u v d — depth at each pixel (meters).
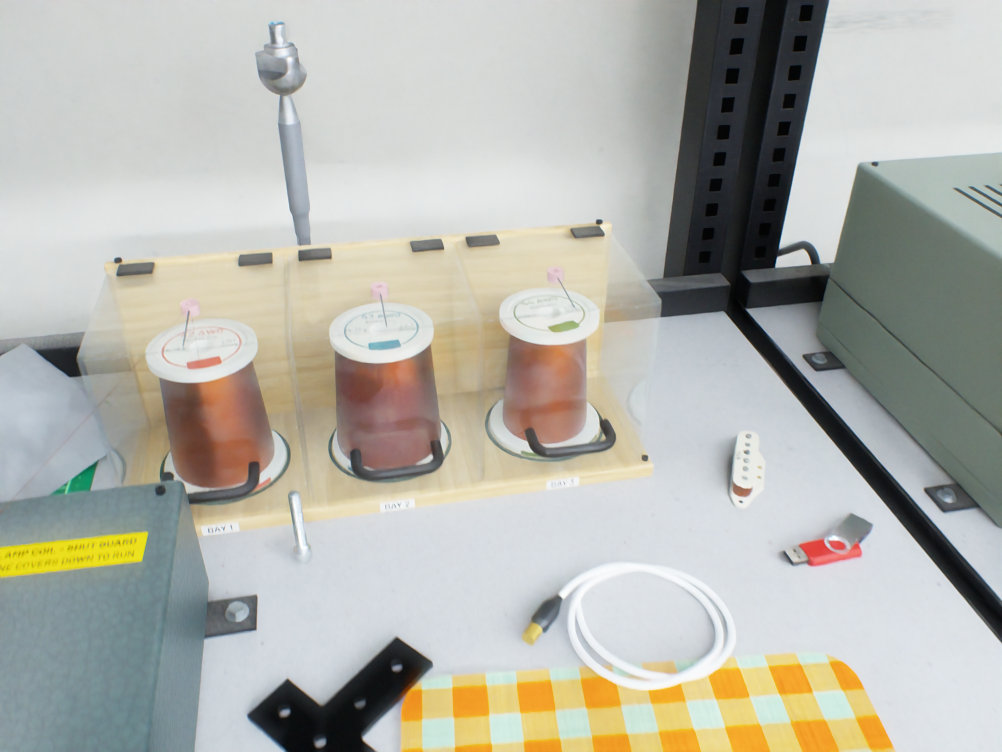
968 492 0.655
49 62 0.787
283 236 0.922
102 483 0.664
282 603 0.569
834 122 0.982
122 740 0.382
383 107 0.870
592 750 0.480
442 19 0.836
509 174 0.936
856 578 0.592
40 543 0.480
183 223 0.892
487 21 0.845
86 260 0.893
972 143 1.034
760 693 0.512
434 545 0.614
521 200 0.955
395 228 0.943
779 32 0.770
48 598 0.448
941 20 0.941
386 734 0.492
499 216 0.960
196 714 0.489
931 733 0.496
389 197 0.922
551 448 0.610
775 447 0.708
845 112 0.978
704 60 0.785
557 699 0.507
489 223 0.962
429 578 0.588
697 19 0.791
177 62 0.808
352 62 0.840
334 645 0.542
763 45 0.799
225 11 0.793
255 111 0.847
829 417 0.754
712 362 0.811
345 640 0.545
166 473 0.585
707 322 0.872
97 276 0.904
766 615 0.565
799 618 0.563
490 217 0.959
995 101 1.010
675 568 0.598
